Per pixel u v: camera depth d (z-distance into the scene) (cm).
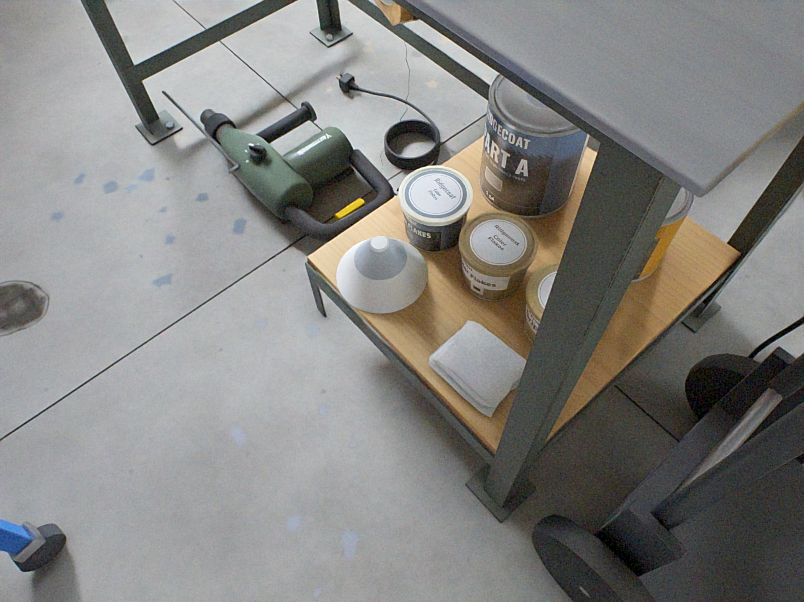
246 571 93.8
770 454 46.6
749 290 116.9
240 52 156.2
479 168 111.4
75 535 97.1
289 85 149.4
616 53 31.4
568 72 30.8
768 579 80.2
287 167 122.8
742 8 33.0
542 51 31.6
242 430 105.2
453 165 111.9
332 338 113.9
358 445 103.4
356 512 97.9
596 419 104.7
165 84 150.7
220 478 101.1
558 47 31.8
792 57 30.9
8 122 145.2
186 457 103.1
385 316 96.2
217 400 108.2
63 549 96.1
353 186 132.5
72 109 147.0
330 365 111.1
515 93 93.7
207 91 149.0
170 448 103.9
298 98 147.0
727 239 123.1
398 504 98.3
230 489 100.2
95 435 105.4
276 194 120.1
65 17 165.3
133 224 128.7
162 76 152.2
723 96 29.6
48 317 117.6
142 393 109.2
